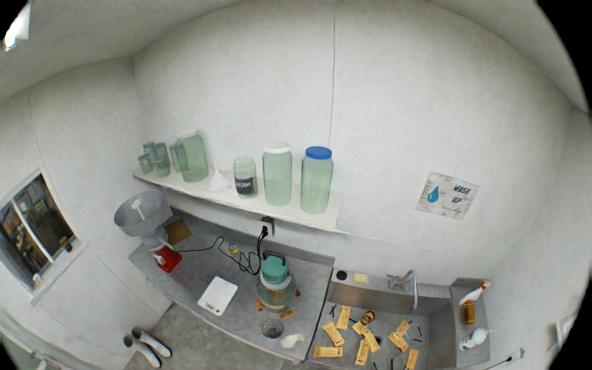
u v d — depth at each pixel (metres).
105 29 0.283
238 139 0.859
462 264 0.719
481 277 0.687
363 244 0.924
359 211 0.828
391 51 0.431
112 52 0.539
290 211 0.705
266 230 1.049
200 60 0.683
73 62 0.339
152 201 0.990
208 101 0.797
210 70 0.700
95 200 0.809
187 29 0.595
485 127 0.387
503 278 0.505
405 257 0.862
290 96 0.663
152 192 0.964
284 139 0.776
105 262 0.887
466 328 0.527
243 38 0.574
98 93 0.646
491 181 0.461
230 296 0.917
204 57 0.669
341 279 1.011
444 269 0.792
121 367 0.752
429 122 0.506
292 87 0.640
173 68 0.746
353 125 0.637
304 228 1.016
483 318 0.512
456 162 0.521
